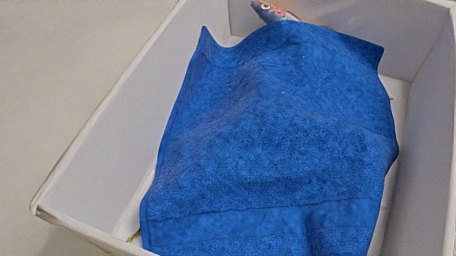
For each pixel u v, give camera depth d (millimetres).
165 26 476
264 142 480
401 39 561
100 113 400
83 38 704
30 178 538
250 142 480
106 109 407
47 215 337
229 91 589
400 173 501
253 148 479
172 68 515
